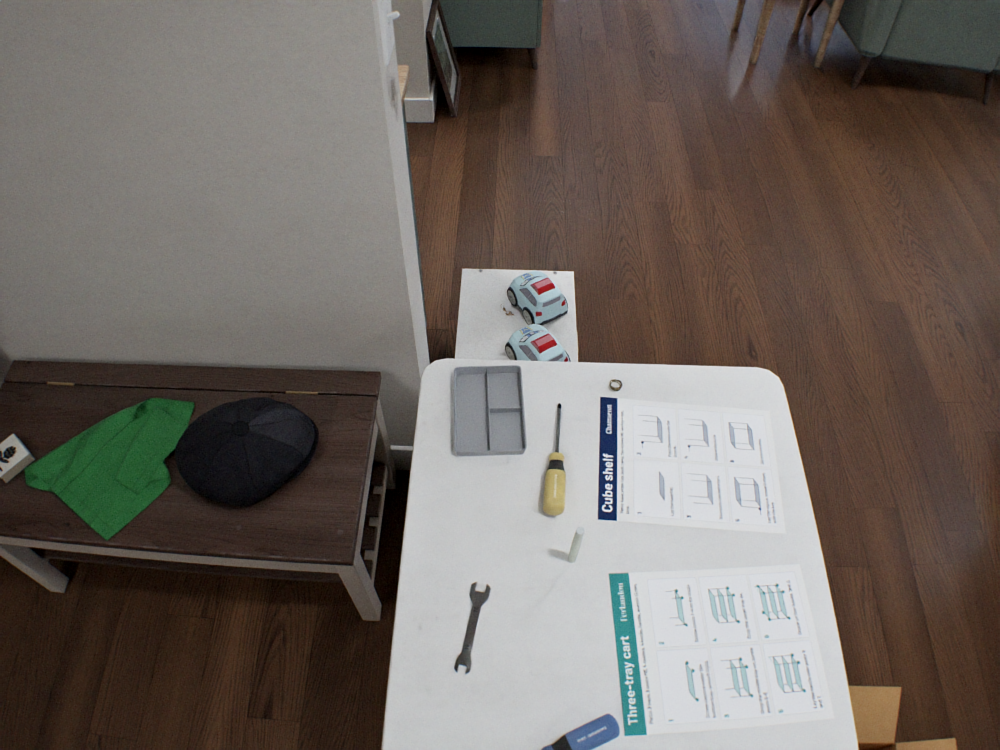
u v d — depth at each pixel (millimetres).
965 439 1923
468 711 842
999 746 1406
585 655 884
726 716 832
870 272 2335
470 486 1033
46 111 1010
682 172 2651
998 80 3218
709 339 2151
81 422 1424
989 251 2416
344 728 1482
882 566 1697
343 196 1149
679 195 2566
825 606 915
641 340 2148
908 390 2031
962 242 2441
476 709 843
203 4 878
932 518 1773
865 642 1580
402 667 874
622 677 865
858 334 2165
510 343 1662
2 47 916
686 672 867
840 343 2142
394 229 1205
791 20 3480
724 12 3504
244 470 1261
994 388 2034
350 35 917
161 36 915
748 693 848
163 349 1507
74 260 1284
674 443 1075
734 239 2425
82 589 1659
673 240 2418
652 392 1133
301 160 1091
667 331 2170
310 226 1204
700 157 2711
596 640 895
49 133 1045
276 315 1401
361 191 1139
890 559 1707
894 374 2068
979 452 1895
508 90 2993
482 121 2848
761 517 998
